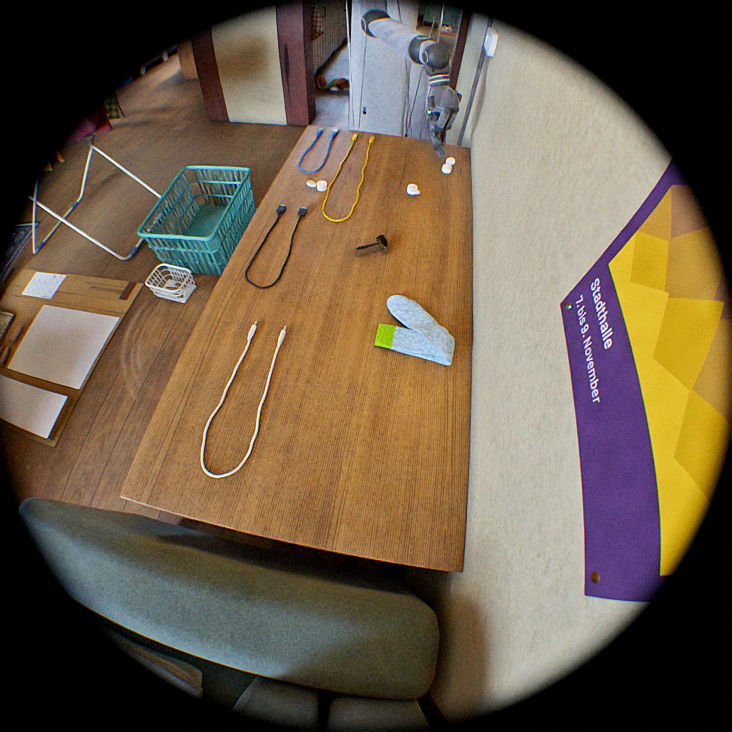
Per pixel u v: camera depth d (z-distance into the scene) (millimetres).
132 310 1442
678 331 191
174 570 496
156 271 1558
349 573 730
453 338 690
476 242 816
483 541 449
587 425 277
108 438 1162
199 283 1530
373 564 1022
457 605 483
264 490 542
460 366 672
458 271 798
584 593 226
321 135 1083
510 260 551
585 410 284
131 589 469
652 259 223
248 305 720
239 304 721
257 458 567
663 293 209
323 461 570
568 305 340
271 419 601
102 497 1061
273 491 542
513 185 585
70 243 1648
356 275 776
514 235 548
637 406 221
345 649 453
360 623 475
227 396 618
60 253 1610
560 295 366
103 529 532
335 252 808
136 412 1218
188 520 1052
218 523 513
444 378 657
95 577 469
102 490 1072
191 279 1455
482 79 1015
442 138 2202
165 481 538
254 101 2153
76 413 1198
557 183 404
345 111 2432
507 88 690
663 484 182
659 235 215
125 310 1434
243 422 596
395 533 521
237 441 579
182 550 545
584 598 225
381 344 676
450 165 995
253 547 846
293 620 469
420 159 1033
